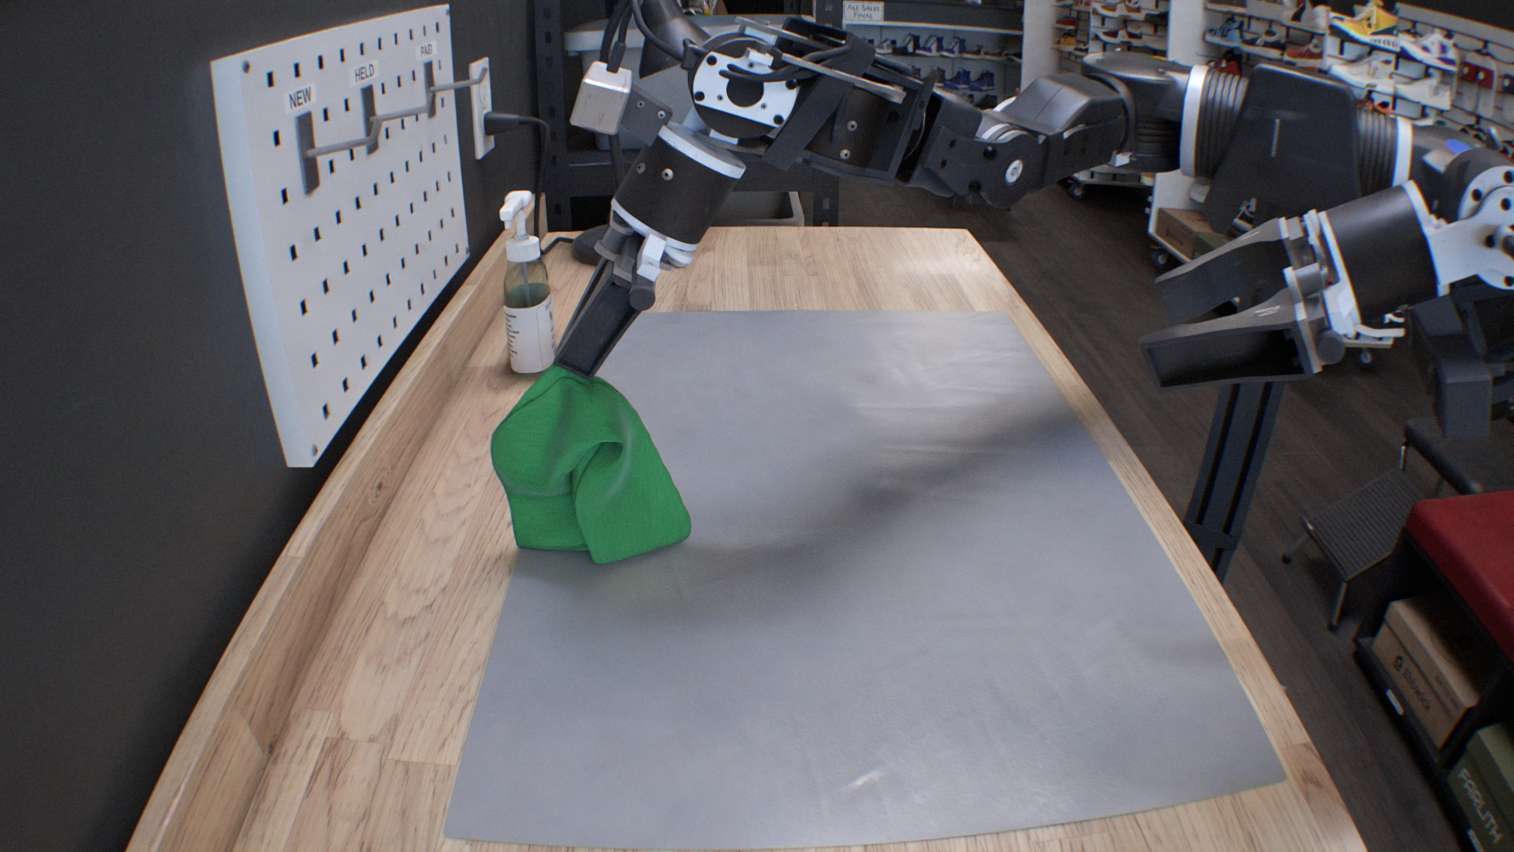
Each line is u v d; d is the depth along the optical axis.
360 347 0.622
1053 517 0.633
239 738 0.393
